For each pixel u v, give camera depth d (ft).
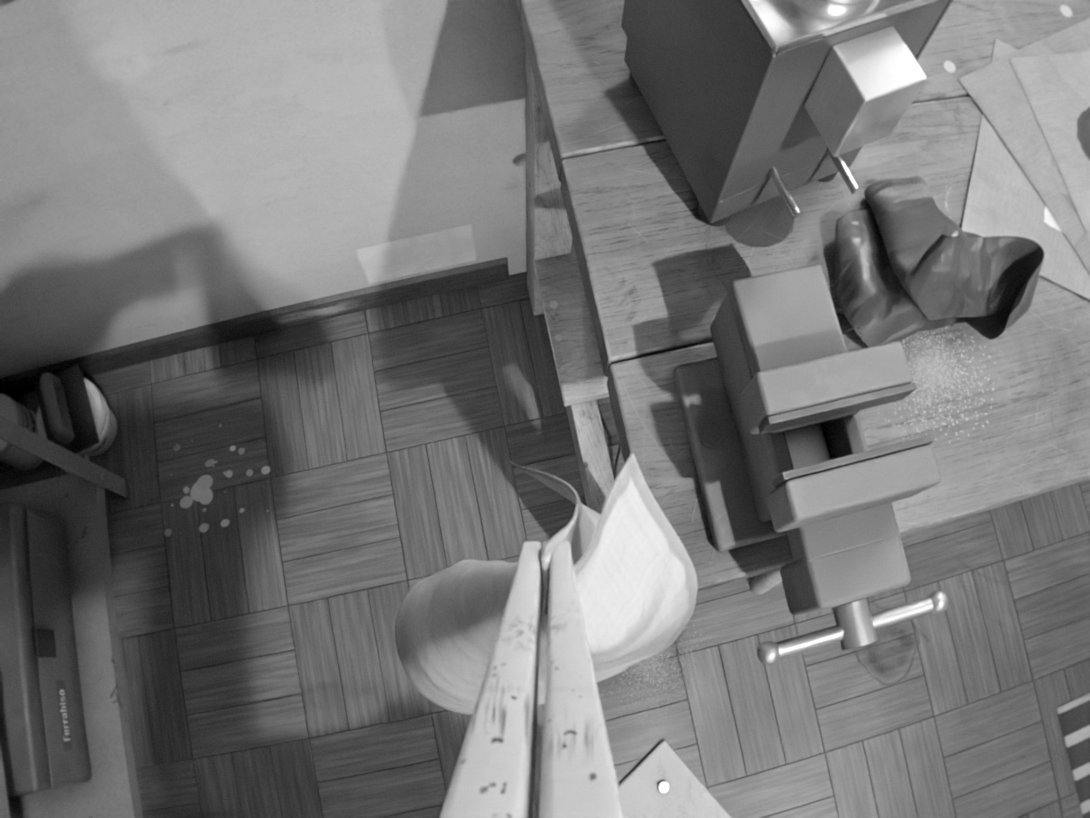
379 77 3.163
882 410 1.903
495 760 0.429
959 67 2.155
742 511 1.795
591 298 2.010
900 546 1.530
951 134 2.096
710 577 1.806
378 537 4.701
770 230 2.010
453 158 3.809
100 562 4.246
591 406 4.219
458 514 4.738
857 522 1.539
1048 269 1.995
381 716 4.458
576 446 4.320
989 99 2.119
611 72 2.120
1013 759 4.408
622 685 4.516
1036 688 4.509
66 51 2.571
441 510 4.743
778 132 1.663
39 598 3.848
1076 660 4.547
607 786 0.412
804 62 1.443
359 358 4.958
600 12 2.169
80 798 3.936
